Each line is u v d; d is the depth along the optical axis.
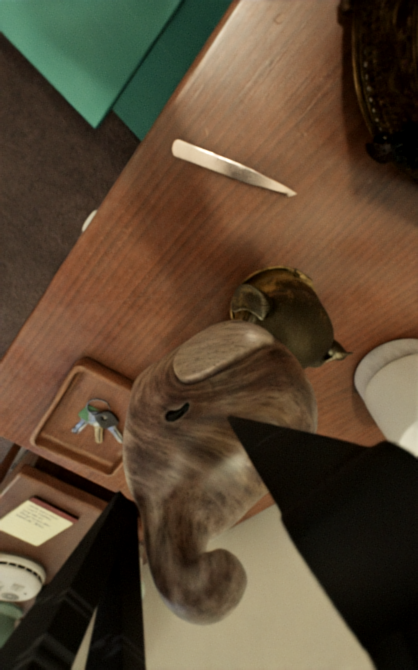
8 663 0.066
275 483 0.063
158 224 0.250
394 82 0.154
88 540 0.094
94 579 0.085
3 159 0.957
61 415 0.358
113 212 0.246
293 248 0.257
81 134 0.918
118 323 0.299
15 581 0.570
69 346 0.314
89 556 0.088
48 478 0.487
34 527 0.530
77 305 0.290
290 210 0.242
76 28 0.293
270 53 0.195
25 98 0.877
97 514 0.513
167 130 0.217
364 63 0.181
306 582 0.385
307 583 0.383
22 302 1.210
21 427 0.377
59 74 0.311
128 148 0.933
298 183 0.232
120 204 0.243
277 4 0.183
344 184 0.232
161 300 0.285
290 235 0.252
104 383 0.331
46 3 0.285
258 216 0.245
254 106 0.209
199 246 0.258
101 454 0.392
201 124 0.215
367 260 0.261
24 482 0.472
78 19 0.290
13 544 0.573
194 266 0.267
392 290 0.274
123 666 0.078
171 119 0.214
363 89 0.183
